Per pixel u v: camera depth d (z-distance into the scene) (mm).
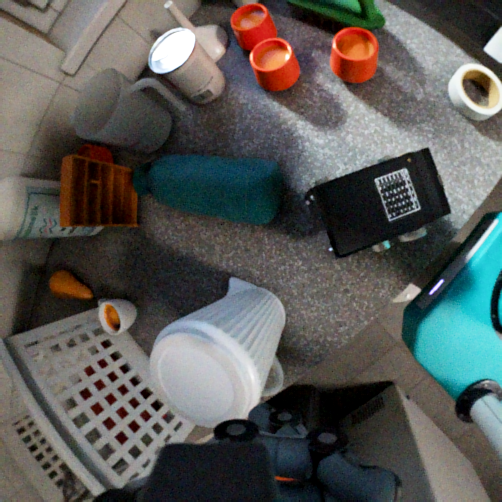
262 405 116
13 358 251
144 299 440
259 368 193
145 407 359
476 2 363
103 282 475
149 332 445
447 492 489
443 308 286
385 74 275
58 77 285
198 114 371
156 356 201
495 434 188
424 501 442
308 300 344
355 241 223
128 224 398
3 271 450
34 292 597
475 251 277
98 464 234
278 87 303
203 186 288
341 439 57
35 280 571
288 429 90
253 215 292
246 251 366
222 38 331
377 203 217
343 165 311
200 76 294
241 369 179
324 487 50
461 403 272
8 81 224
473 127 242
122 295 459
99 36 275
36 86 266
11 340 266
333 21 269
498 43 225
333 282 330
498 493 866
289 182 337
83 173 305
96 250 474
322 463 51
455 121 251
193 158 314
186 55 256
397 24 254
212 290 391
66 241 511
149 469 275
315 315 342
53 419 238
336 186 221
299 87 317
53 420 237
